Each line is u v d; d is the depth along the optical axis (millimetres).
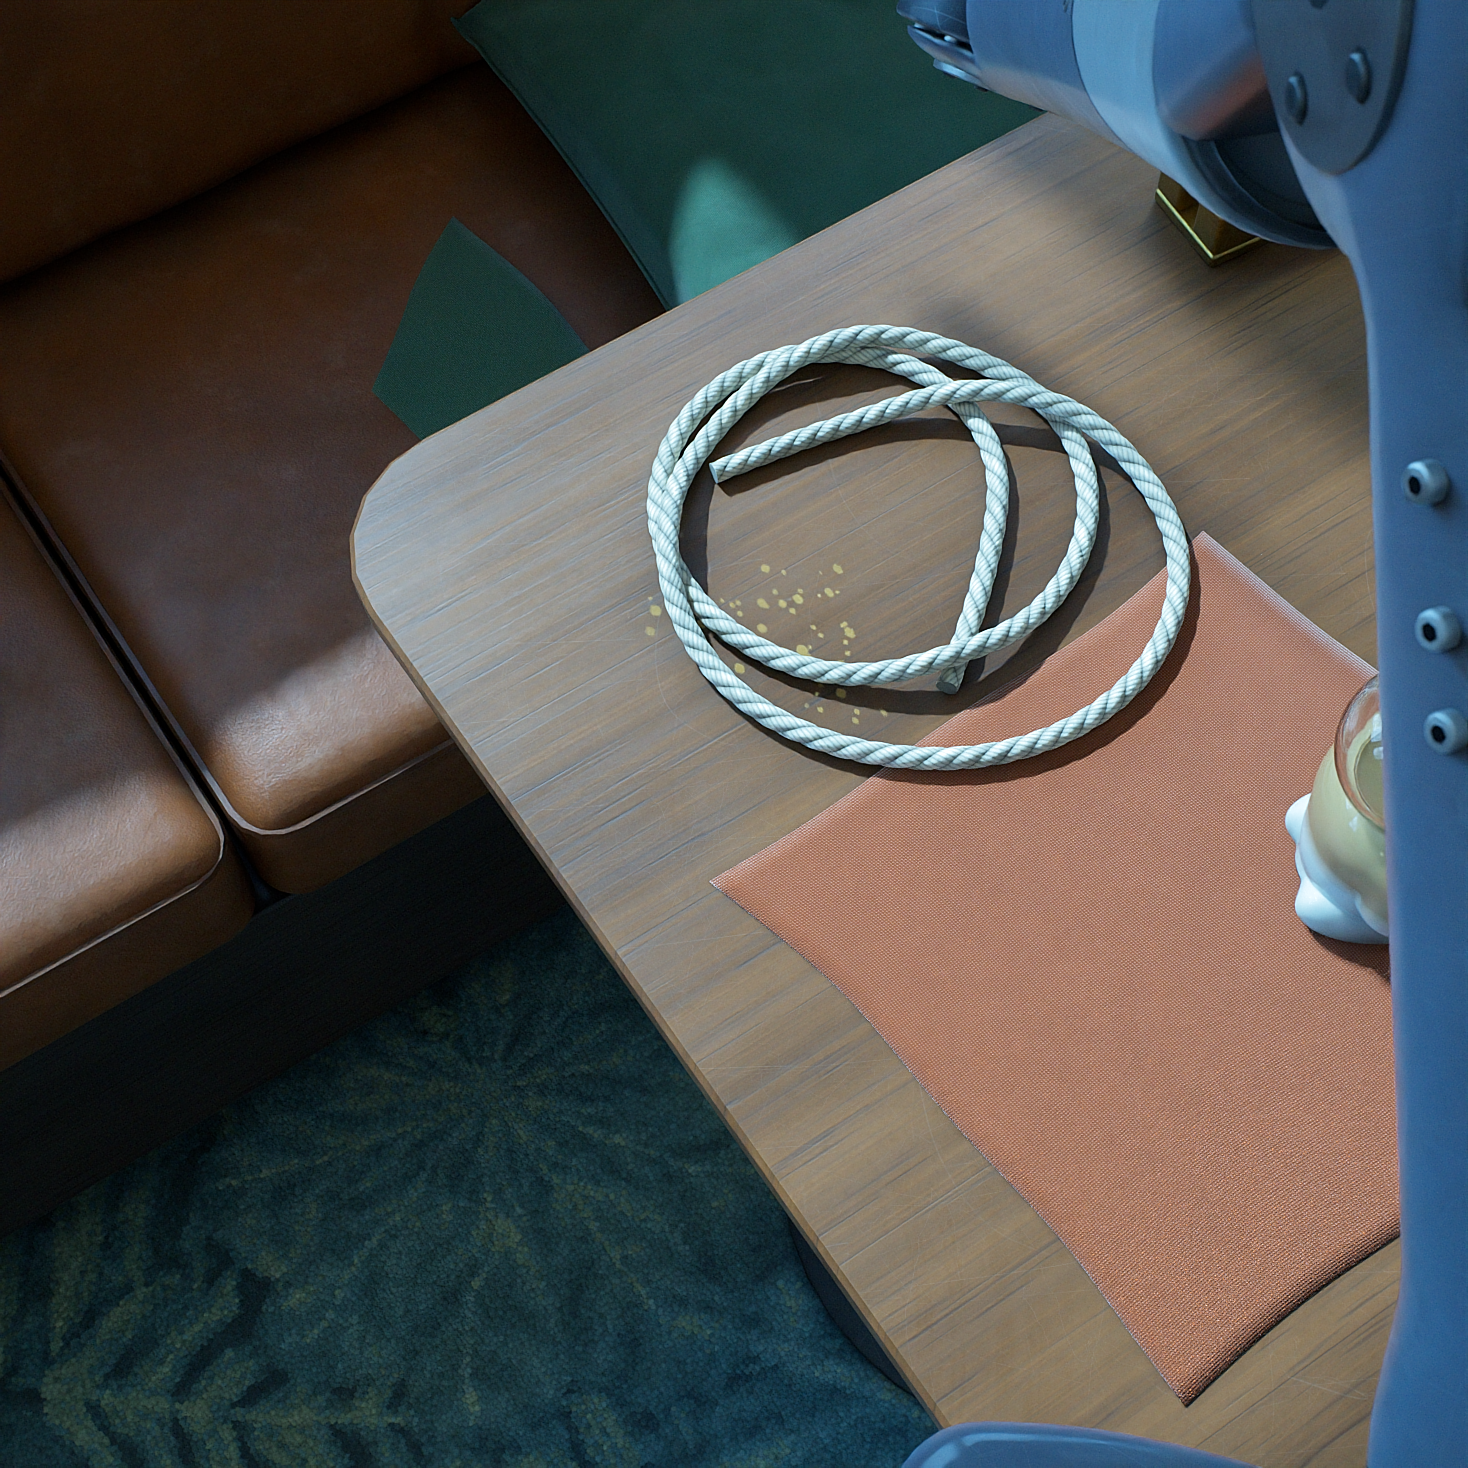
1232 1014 907
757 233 1349
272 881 1355
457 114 1537
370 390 1430
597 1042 1687
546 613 1002
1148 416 1051
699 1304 1592
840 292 1088
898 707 977
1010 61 549
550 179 1513
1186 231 1097
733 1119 888
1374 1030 903
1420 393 304
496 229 1493
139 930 1282
